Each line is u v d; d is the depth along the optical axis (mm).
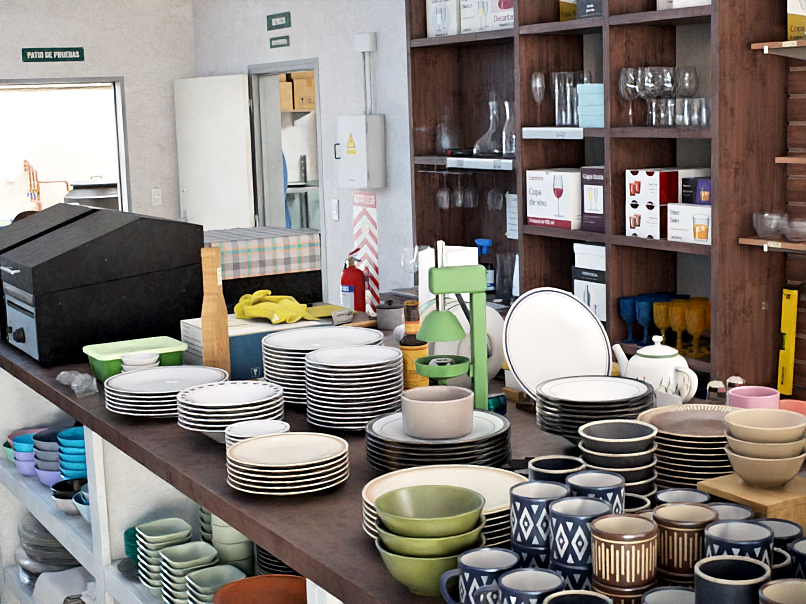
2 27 8598
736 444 1813
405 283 7003
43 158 12604
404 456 2203
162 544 2719
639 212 4764
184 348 3111
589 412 2280
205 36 9105
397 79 6844
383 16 6901
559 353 2660
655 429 1926
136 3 9050
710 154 4861
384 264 7185
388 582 1737
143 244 3383
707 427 2038
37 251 3421
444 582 1567
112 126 12922
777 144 4493
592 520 1530
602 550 1490
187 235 3442
